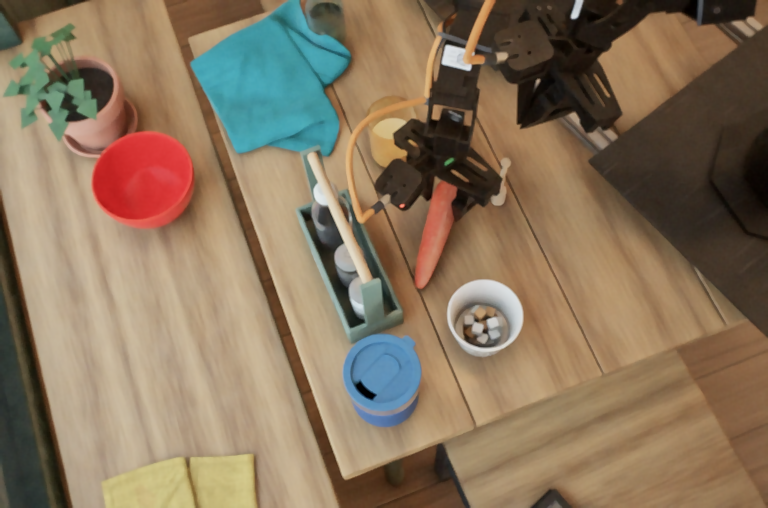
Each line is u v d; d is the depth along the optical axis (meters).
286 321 1.891
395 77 1.239
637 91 1.219
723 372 1.820
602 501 1.287
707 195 1.112
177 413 1.187
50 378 1.211
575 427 1.331
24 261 1.283
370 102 1.224
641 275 1.111
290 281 1.121
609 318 1.090
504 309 1.078
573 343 1.078
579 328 1.086
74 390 1.204
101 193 1.246
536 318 1.092
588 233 1.136
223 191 1.319
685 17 2.177
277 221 1.155
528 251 1.128
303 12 1.289
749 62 1.190
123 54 1.424
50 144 1.360
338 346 1.085
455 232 1.142
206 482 1.147
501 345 1.016
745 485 1.290
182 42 2.189
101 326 1.240
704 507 1.280
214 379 1.204
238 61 1.233
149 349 1.224
